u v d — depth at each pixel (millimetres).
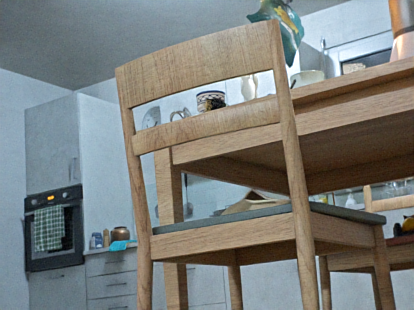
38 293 5777
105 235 5704
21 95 6192
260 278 4721
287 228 1370
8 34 5420
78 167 5741
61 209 5688
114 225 5931
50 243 5661
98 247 5589
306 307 1301
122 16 5277
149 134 1521
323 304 2248
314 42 5444
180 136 1473
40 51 5779
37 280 5803
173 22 5449
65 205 5636
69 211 5688
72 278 5604
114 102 6448
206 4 5197
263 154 2139
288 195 2425
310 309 1296
